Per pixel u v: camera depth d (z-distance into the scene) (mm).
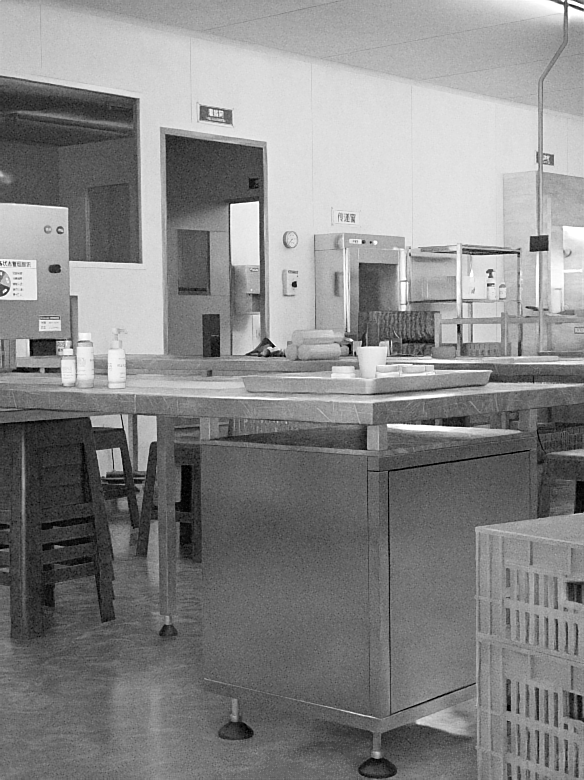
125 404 2975
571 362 4962
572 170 11793
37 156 13049
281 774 2745
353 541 2705
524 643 1769
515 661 1791
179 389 3138
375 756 2740
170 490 3980
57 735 3029
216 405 2789
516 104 11066
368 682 2695
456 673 2874
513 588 1787
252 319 13739
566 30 6994
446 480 2832
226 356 6686
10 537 3989
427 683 2794
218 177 12725
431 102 10177
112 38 7781
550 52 9060
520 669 1784
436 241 10265
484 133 10732
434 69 9595
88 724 3109
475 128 10633
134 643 3901
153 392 3005
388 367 3129
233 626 2937
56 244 3462
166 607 3986
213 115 8408
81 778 2738
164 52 8092
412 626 2750
